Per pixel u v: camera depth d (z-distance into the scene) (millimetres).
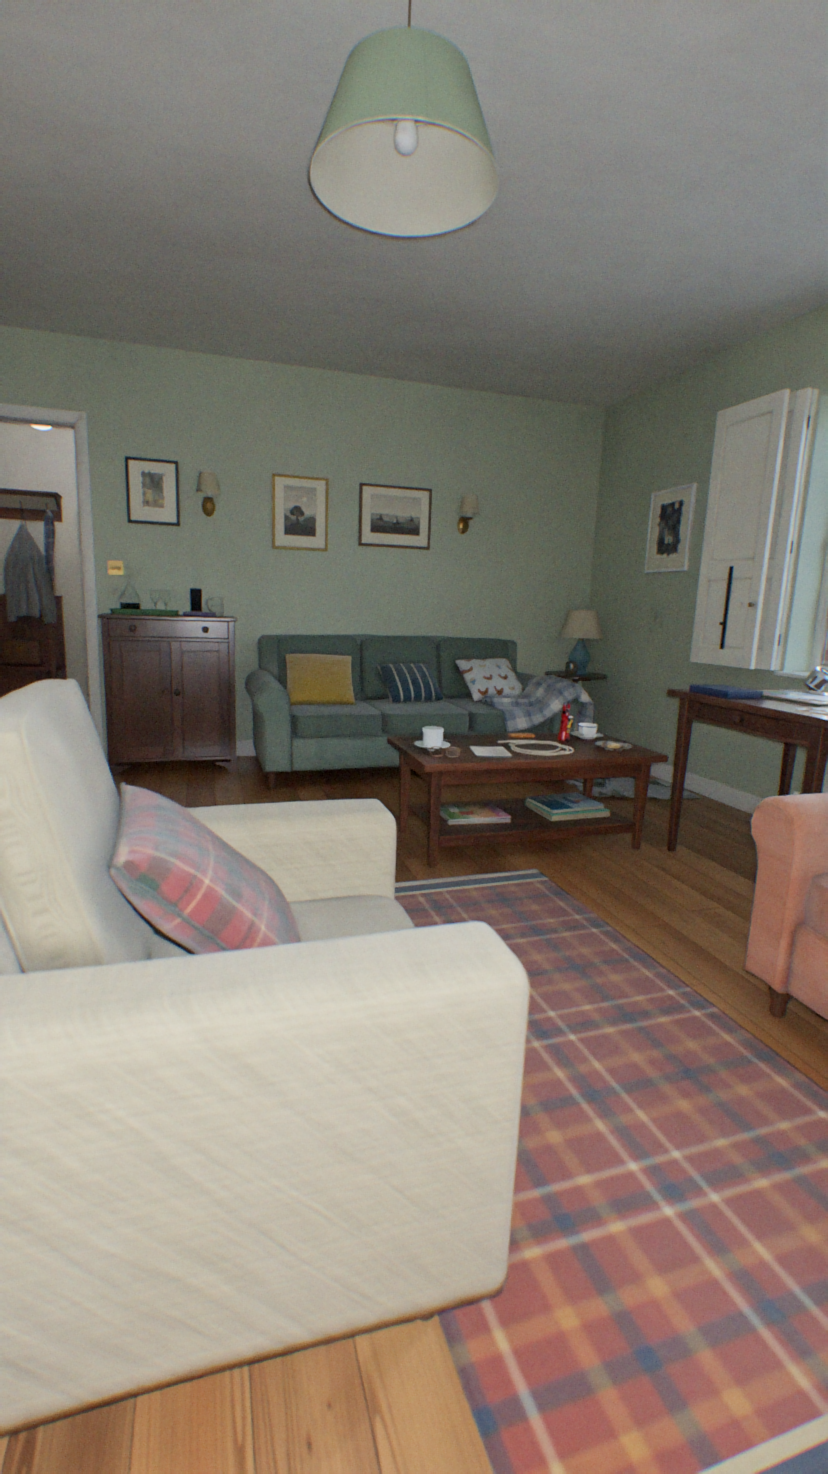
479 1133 854
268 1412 870
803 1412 886
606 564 4861
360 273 2996
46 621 5618
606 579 4866
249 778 3975
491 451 4658
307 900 1384
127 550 4114
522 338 3650
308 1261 821
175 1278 771
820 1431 866
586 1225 1146
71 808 839
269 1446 835
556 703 4085
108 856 943
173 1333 786
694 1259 1092
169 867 884
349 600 4565
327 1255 827
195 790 3686
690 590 4030
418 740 3024
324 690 4016
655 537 4305
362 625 4623
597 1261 1083
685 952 2098
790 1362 945
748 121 1998
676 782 2921
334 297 3239
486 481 4687
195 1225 763
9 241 2827
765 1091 1486
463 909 2332
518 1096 867
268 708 3599
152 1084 709
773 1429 866
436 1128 835
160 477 4077
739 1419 876
